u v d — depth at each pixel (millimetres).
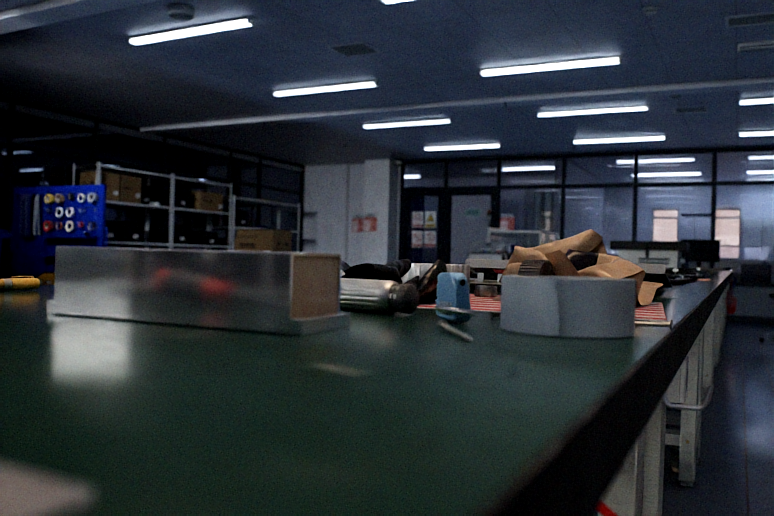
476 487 178
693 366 2640
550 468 212
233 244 11512
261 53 6342
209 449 206
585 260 937
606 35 5554
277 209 13416
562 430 241
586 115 8639
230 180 12210
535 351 449
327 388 306
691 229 15492
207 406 263
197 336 479
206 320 532
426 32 5625
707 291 1544
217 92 7943
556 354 437
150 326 533
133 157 12866
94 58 6621
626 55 6074
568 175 12525
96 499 161
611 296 537
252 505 161
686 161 12219
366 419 250
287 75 7108
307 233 14208
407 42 5903
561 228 11856
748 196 14970
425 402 282
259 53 6343
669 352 578
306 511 158
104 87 7813
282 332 504
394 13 5202
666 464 2959
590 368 383
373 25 5488
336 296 569
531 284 546
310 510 159
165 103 8602
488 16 5207
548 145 10984
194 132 10666
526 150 11553
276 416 250
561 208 11859
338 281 571
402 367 370
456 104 8028
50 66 6943
